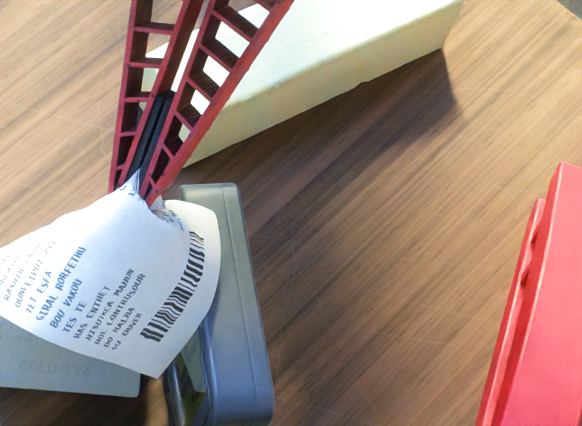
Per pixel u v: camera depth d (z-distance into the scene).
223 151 0.600
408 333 0.579
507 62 0.646
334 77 0.605
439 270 0.594
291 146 0.607
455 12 0.621
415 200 0.606
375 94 0.626
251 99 0.578
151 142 0.447
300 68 0.585
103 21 0.618
